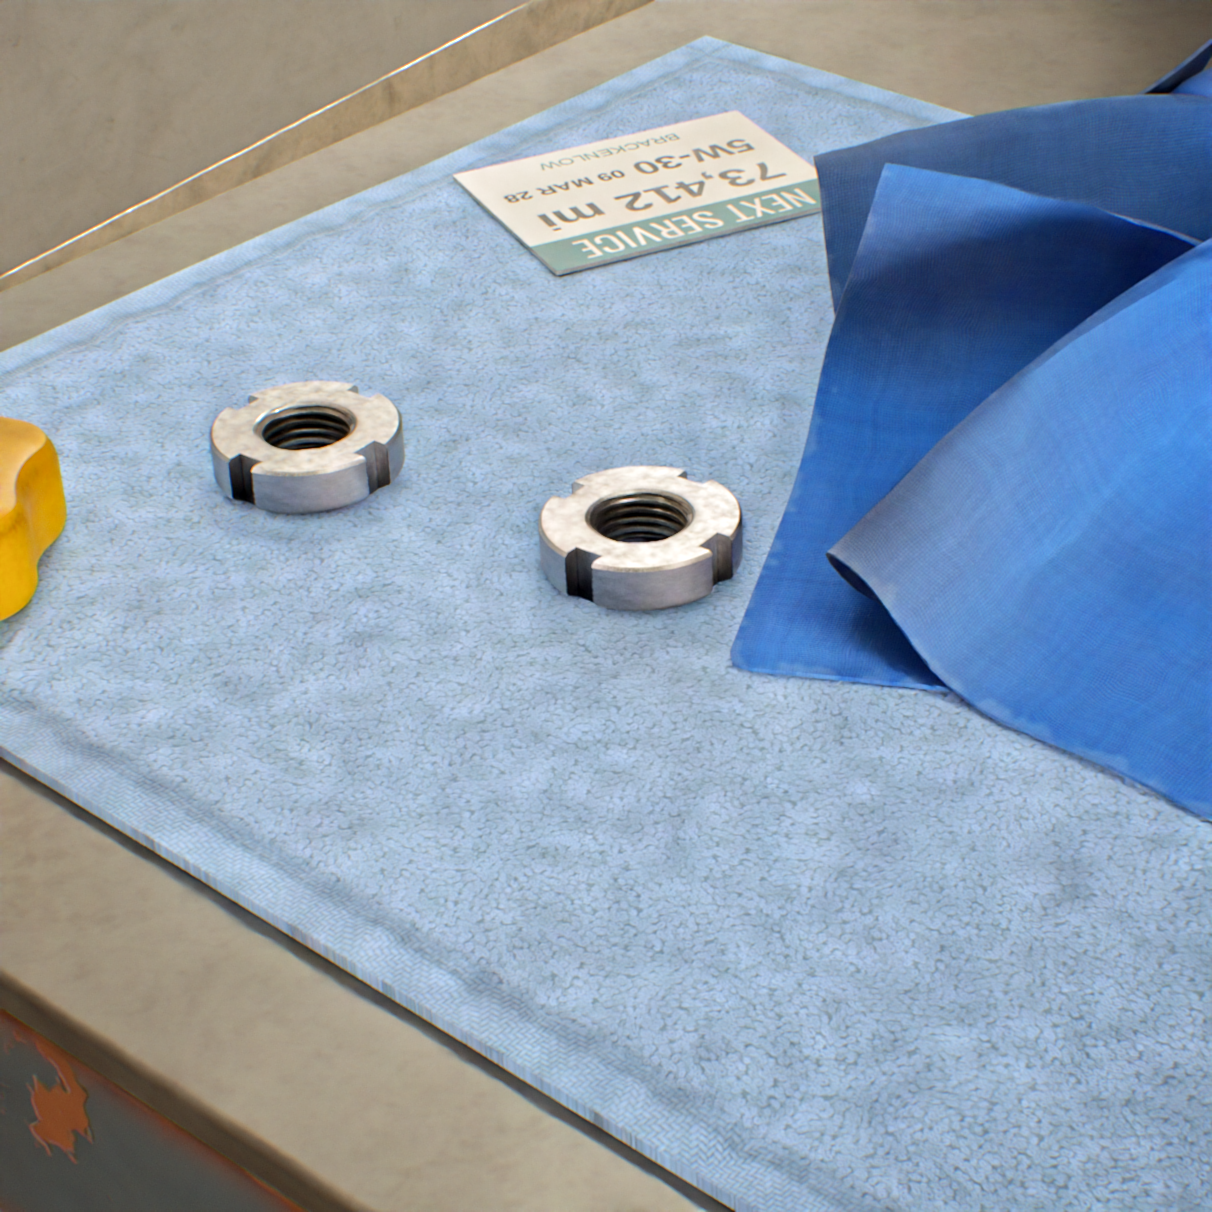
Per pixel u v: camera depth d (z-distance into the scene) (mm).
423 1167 317
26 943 352
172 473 442
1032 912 347
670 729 381
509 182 523
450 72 2359
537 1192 313
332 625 405
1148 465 400
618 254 497
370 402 441
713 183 519
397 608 408
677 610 405
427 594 411
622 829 363
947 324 431
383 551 421
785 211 509
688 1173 313
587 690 389
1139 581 390
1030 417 390
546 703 387
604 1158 317
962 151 445
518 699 388
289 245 508
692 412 452
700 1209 310
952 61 570
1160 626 383
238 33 2148
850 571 399
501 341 474
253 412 440
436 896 354
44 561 422
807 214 509
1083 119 444
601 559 401
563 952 344
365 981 343
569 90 566
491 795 370
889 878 353
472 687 391
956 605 385
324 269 499
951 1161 312
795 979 338
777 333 473
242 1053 334
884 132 538
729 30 588
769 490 431
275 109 2204
